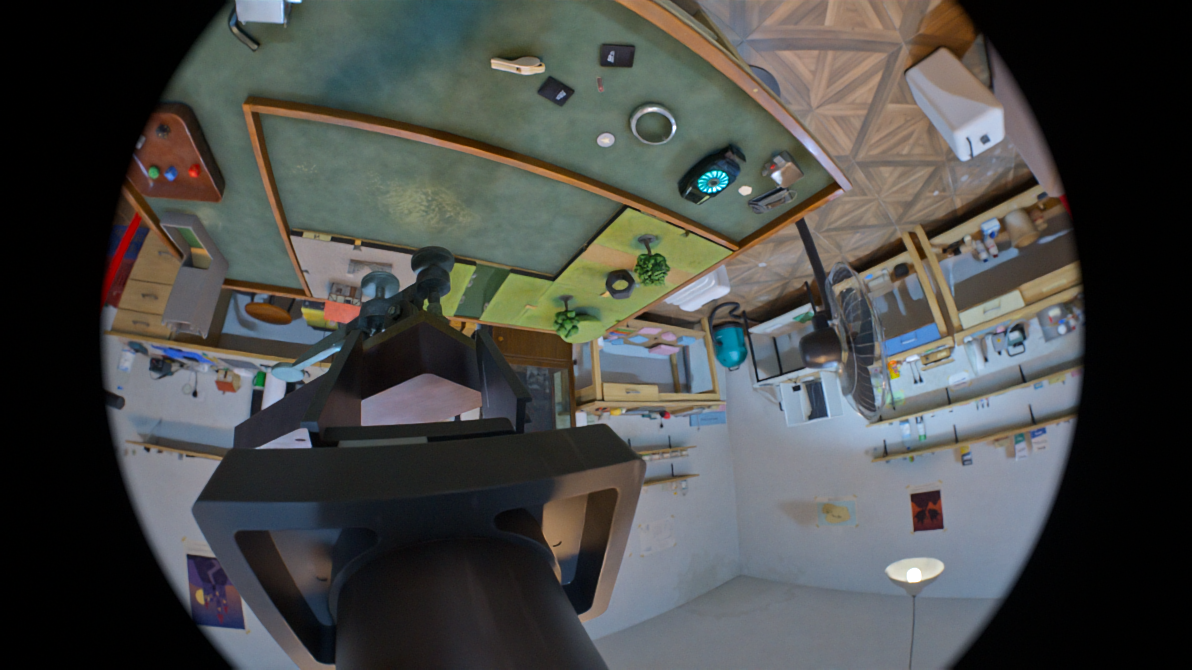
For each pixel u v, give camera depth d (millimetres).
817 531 2581
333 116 323
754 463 3374
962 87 622
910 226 1797
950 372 1844
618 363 3245
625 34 302
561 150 469
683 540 2951
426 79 327
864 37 737
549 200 573
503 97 372
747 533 3245
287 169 394
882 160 1286
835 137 1205
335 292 699
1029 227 1144
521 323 1048
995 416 1479
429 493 56
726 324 3360
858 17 676
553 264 777
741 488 3450
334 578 50
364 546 53
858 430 2474
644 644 2053
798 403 2976
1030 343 1303
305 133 347
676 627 2262
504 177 510
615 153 481
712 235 667
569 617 55
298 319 1906
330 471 54
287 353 1805
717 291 1287
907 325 2205
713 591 2865
